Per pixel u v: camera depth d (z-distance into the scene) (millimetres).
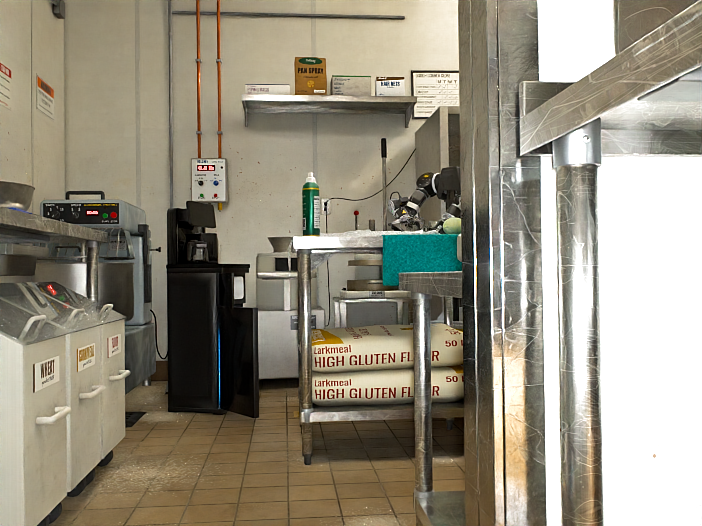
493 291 776
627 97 531
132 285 4004
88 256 2730
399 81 4605
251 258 4813
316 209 2619
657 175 810
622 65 538
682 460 807
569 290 713
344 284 4869
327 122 4876
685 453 808
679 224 812
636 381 804
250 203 4818
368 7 4916
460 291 1080
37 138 4185
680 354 809
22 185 2130
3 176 3671
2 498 1627
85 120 4725
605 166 805
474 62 831
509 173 780
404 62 4933
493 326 776
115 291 3833
